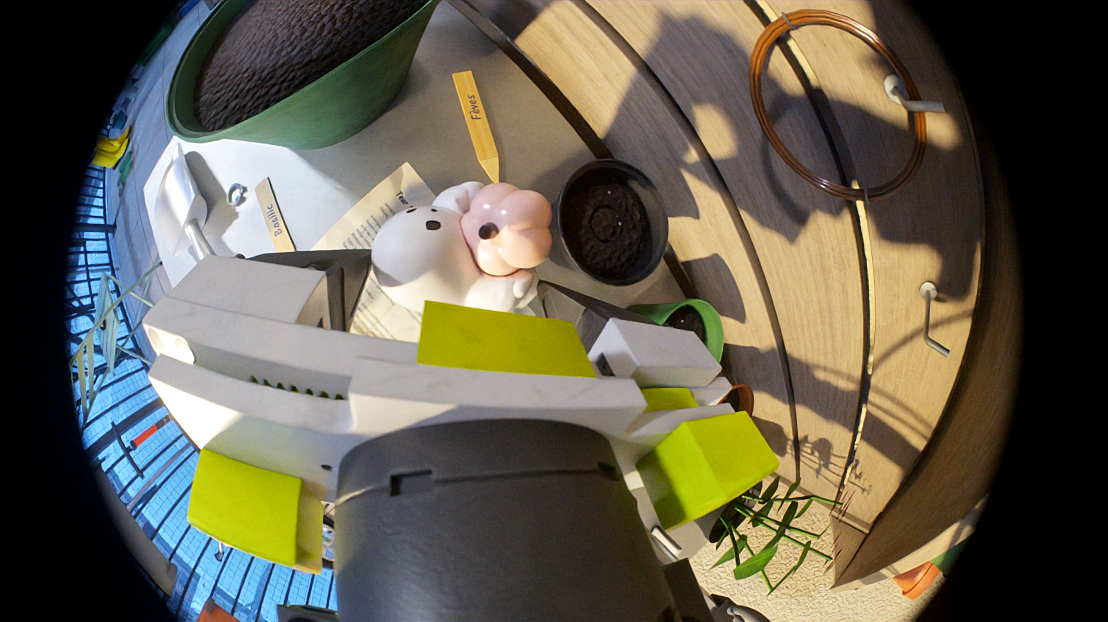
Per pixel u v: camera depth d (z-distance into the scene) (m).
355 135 0.192
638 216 0.211
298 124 0.110
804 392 0.248
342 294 0.077
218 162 0.137
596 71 0.190
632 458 0.062
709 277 0.283
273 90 0.085
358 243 0.209
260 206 0.167
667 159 0.215
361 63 0.094
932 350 0.075
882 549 0.072
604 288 0.285
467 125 0.223
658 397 0.080
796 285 0.186
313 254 0.078
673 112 0.177
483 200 0.104
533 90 0.235
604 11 0.132
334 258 0.080
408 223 0.094
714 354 0.246
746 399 0.283
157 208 0.093
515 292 0.124
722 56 0.108
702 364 0.088
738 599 0.327
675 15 0.104
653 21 0.118
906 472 0.111
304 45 0.084
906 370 0.105
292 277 0.051
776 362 0.268
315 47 0.088
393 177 0.210
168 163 0.096
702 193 0.212
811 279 0.168
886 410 0.136
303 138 0.137
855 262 0.123
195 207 0.118
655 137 0.206
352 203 0.202
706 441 0.053
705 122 0.158
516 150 0.240
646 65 0.165
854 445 0.248
